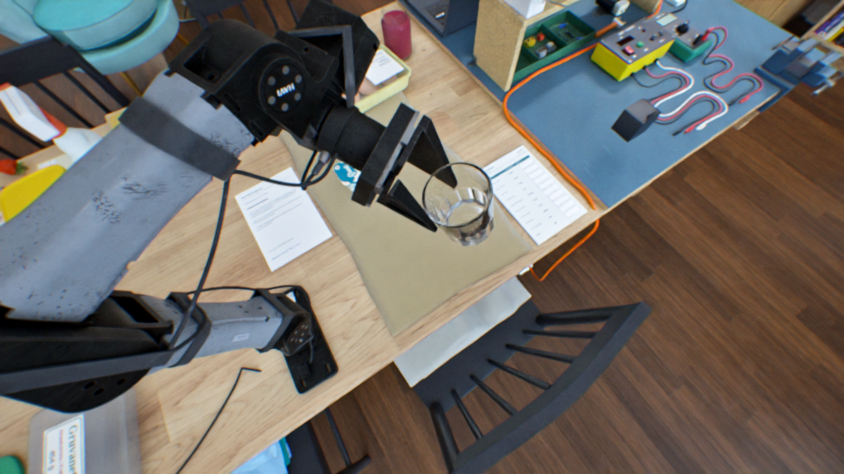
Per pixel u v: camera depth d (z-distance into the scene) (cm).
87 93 89.2
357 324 61.1
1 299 17.6
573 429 117.1
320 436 117.7
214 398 56.4
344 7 220.5
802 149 165.4
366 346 59.4
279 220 70.4
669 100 80.5
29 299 18.3
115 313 25.4
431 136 34.7
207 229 69.9
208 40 22.8
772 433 115.4
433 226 37.6
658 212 152.3
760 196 154.7
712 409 118.8
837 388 120.9
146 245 23.6
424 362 84.1
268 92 23.4
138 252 23.3
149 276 65.8
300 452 77.6
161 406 56.0
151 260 67.2
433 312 61.7
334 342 59.8
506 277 64.3
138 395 56.8
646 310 48.7
